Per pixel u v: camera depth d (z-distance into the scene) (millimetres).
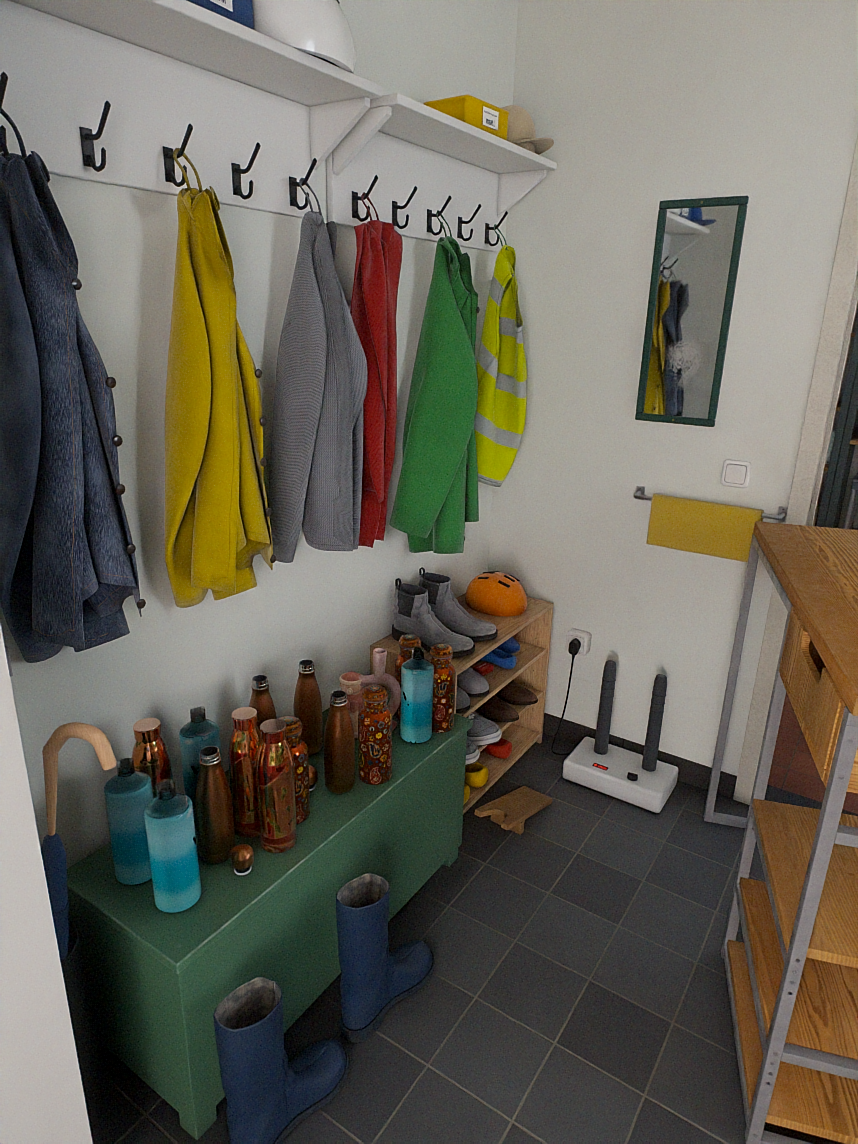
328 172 1673
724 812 2380
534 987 1737
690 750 2491
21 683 1312
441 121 1672
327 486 1694
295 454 1642
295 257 1653
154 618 1527
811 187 1901
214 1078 1389
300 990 1576
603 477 2415
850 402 3475
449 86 1993
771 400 2080
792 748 2752
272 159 1520
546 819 2324
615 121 2120
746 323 2065
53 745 1133
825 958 1272
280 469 1668
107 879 1407
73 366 1123
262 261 1577
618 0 2037
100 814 1512
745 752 2379
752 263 2020
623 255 2202
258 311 1595
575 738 2727
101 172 1230
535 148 2062
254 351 1608
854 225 1867
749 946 1577
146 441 1427
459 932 1887
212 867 1444
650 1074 1543
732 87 1941
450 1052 1578
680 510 2229
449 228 1989
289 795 1460
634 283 2205
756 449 2135
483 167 2161
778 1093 1447
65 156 1177
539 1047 1594
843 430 3520
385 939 1572
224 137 1415
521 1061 1563
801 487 2089
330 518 1718
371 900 1604
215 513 1403
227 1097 1279
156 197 1343
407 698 1845
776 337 2033
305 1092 1428
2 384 1090
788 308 1999
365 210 1784
